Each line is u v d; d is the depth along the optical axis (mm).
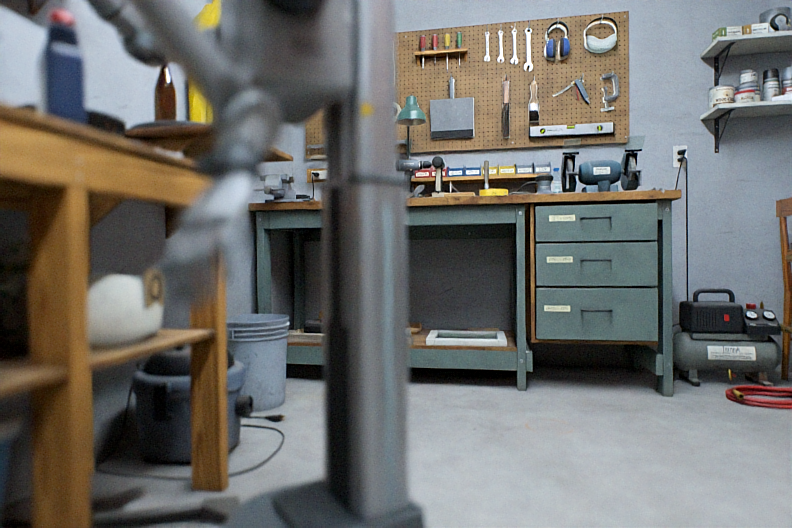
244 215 2619
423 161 2820
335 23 856
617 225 2290
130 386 1789
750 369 2439
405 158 3105
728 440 1740
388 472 940
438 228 3042
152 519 1216
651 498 1333
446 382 2576
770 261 2742
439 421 1970
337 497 1012
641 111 2854
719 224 2787
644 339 2274
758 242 2752
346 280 960
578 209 2320
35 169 831
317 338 2587
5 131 780
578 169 2639
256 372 2108
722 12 2773
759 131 2746
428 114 3051
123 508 1308
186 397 1546
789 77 2629
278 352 2169
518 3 2973
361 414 930
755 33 2563
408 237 3076
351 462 955
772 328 2390
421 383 2561
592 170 2561
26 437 1391
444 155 3061
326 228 1032
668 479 1444
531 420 1971
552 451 1658
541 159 2957
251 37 807
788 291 2536
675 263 2830
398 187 950
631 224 2279
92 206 1564
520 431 1850
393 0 966
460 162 3044
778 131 2729
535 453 1643
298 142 3232
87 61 1611
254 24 798
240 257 2574
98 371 1645
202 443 1399
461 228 3017
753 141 2752
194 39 638
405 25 3097
